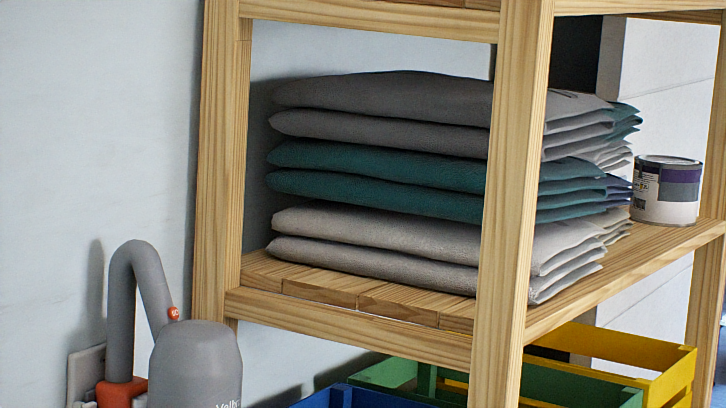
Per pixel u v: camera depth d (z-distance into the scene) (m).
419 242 1.530
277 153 1.613
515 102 1.341
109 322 1.423
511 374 1.391
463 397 2.023
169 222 1.538
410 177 1.517
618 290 1.661
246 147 1.548
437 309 1.460
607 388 1.908
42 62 1.322
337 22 1.434
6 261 1.320
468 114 1.478
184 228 1.565
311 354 1.865
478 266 1.507
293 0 1.457
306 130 1.576
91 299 1.440
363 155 1.551
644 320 2.572
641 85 2.323
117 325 1.420
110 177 1.437
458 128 1.496
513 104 1.342
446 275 1.519
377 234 1.554
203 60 1.521
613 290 1.644
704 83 2.714
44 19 1.315
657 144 2.470
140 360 1.530
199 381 1.346
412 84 1.570
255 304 1.535
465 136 1.485
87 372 1.435
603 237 1.809
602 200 1.786
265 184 1.699
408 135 1.515
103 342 1.468
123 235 1.470
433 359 1.430
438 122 1.522
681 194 1.982
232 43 1.498
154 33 1.464
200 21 1.532
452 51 2.104
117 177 1.447
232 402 1.373
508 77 1.341
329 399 1.806
